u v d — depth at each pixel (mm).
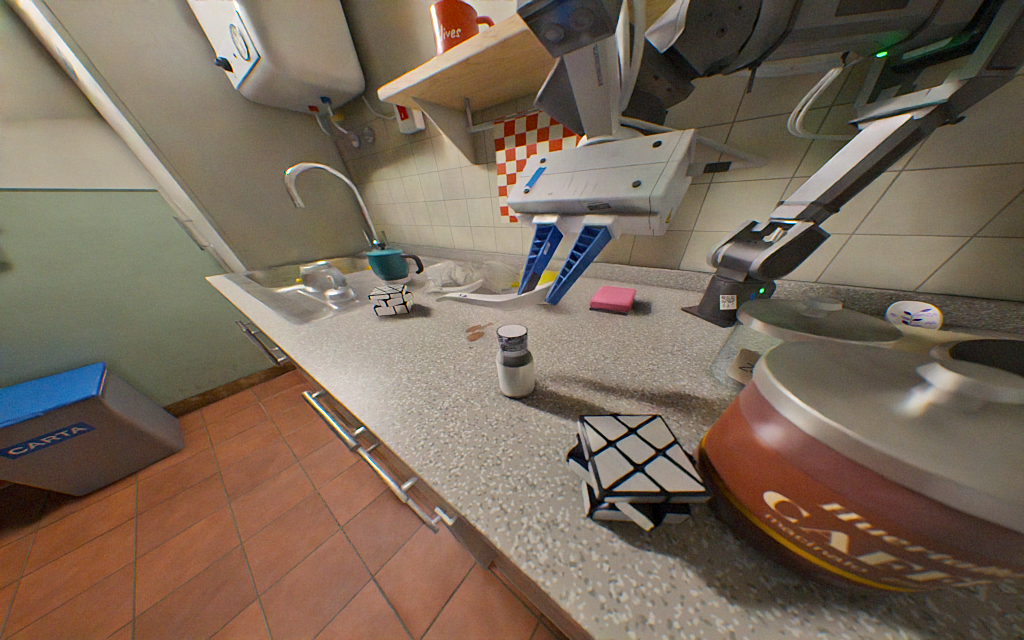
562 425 223
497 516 160
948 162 300
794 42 203
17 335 879
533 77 440
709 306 391
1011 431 82
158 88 661
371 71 703
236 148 793
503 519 158
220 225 823
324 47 607
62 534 796
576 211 220
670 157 173
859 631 113
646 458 143
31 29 719
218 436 1126
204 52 694
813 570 120
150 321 1088
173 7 639
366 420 237
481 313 460
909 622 114
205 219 802
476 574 670
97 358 1019
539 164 236
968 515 74
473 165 674
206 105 725
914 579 97
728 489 142
